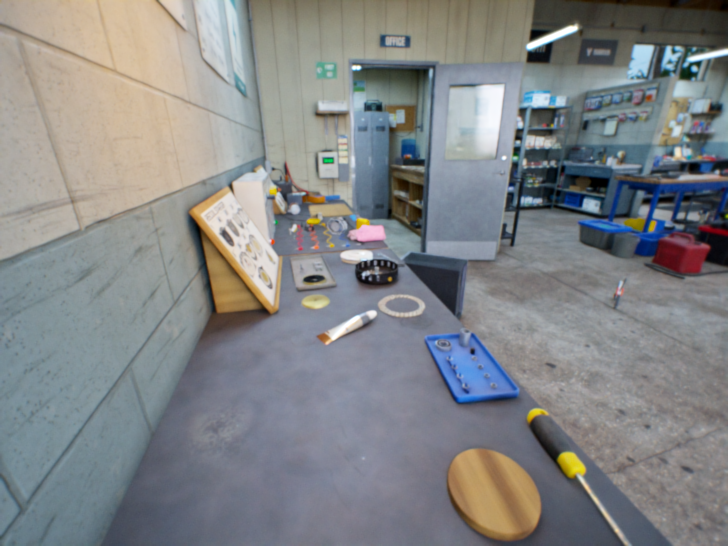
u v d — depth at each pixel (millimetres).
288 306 942
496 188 3545
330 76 3064
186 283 739
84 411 376
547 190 7004
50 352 334
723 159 6724
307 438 518
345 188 3465
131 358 485
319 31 2924
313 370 674
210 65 1171
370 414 562
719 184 4085
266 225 1368
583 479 432
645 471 1386
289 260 1317
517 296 2965
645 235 4053
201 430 536
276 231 1763
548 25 5845
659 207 6650
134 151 550
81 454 365
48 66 367
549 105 5951
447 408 572
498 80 3175
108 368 428
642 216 5933
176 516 412
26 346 307
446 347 716
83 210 406
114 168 484
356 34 2988
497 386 615
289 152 3233
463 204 3630
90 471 377
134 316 504
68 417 351
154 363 555
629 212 5809
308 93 3082
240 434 527
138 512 417
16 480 285
